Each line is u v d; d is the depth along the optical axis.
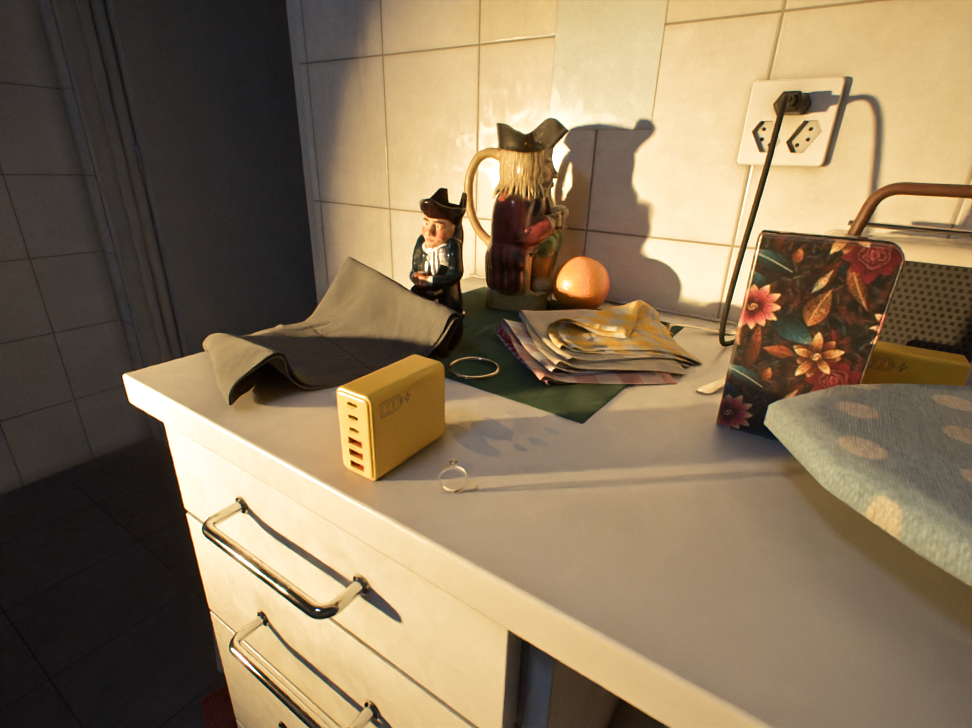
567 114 0.692
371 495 0.300
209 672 1.113
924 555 0.207
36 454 1.707
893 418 0.283
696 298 0.669
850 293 0.319
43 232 1.588
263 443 0.350
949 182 0.501
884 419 0.281
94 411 1.820
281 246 2.104
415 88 0.820
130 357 1.876
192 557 1.423
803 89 0.536
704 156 0.614
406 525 0.277
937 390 0.322
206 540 0.508
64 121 1.568
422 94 0.815
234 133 1.839
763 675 0.202
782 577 0.251
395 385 0.308
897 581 0.251
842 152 0.540
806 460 0.264
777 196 0.585
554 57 0.680
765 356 0.359
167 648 1.163
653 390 0.454
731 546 0.270
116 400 1.872
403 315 0.546
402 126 0.857
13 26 1.431
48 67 1.510
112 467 1.810
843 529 0.286
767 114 0.560
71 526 1.525
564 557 0.258
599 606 0.231
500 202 0.628
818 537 0.279
